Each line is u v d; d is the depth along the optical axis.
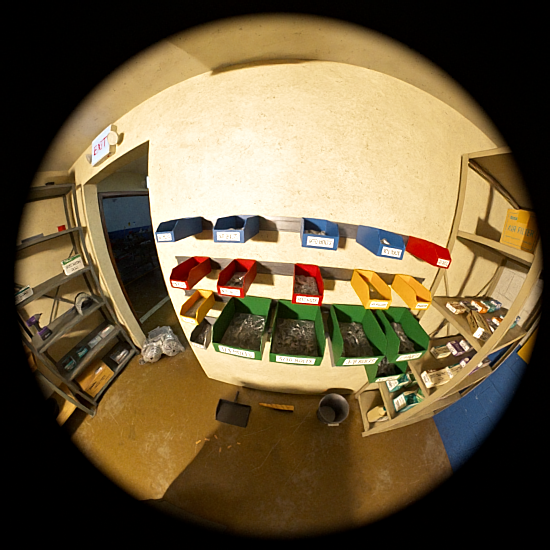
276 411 1.076
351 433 0.823
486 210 0.334
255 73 0.280
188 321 0.621
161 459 0.458
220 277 0.527
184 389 1.134
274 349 0.594
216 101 0.351
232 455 0.663
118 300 1.100
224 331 0.652
